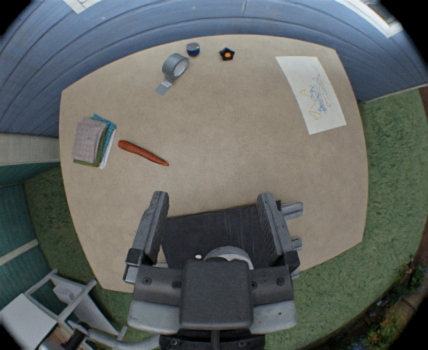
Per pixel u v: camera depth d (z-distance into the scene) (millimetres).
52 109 576
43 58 221
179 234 438
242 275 53
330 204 467
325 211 470
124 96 444
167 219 436
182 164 464
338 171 453
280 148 452
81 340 134
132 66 430
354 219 471
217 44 417
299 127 443
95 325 1300
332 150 446
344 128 435
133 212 483
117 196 479
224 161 460
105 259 510
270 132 448
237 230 433
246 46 415
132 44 406
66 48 259
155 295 60
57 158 1001
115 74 434
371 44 232
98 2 147
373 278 1378
